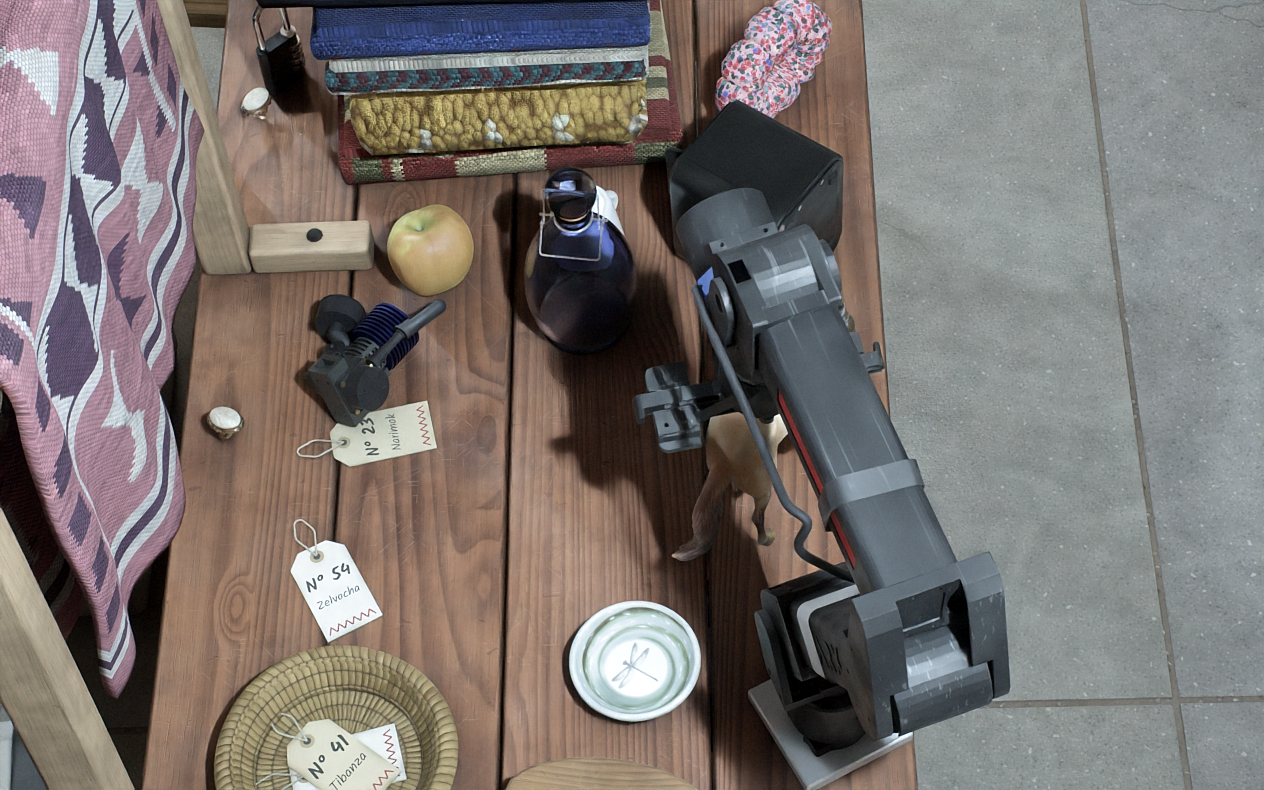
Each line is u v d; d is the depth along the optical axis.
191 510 2.028
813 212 2.046
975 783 2.430
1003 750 2.447
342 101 2.204
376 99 2.103
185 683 1.944
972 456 2.627
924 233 2.786
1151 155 2.826
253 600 1.980
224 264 2.139
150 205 1.763
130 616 2.582
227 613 1.975
